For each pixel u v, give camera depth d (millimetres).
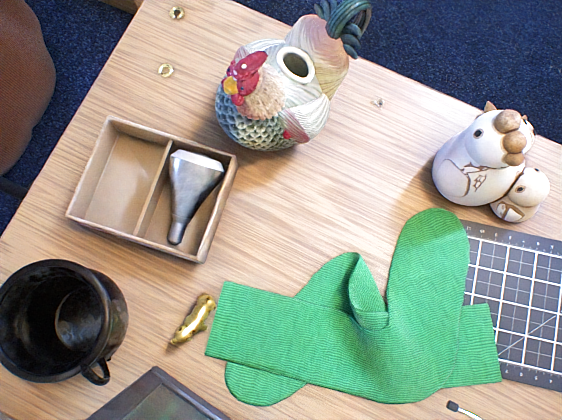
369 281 451
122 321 411
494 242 469
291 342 446
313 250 469
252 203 478
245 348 445
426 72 1316
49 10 1350
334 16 391
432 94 500
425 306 452
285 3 1355
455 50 1329
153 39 512
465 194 440
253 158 487
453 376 442
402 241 468
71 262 379
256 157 487
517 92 1305
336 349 445
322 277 461
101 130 454
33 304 429
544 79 1313
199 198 447
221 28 514
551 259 466
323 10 407
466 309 453
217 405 442
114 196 475
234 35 513
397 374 429
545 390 445
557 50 1329
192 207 448
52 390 444
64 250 469
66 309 453
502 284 461
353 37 395
